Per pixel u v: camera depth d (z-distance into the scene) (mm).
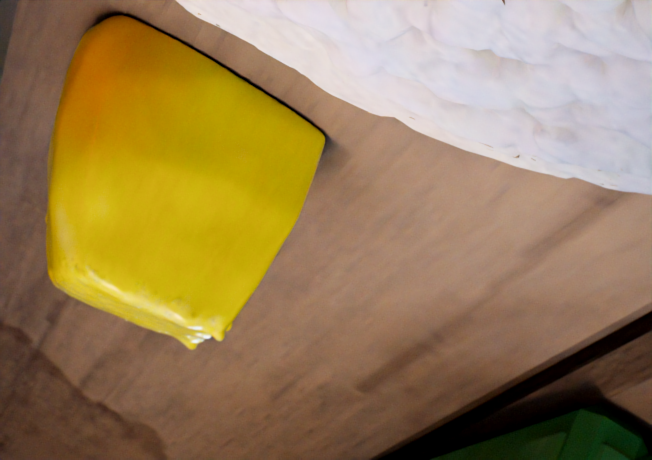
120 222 157
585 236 159
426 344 199
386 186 170
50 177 164
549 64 118
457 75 124
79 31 173
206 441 276
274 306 212
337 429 240
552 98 120
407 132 158
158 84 161
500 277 175
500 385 199
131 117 160
